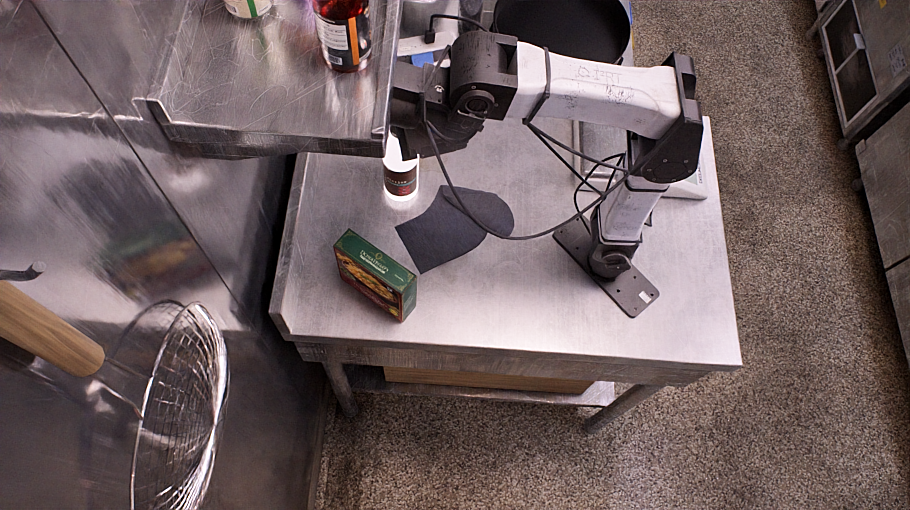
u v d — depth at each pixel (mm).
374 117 585
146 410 605
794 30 2480
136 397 581
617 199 894
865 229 2133
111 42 492
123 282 540
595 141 1161
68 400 470
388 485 1710
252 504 1035
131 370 515
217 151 693
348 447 1743
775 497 1762
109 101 495
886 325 1995
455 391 1653
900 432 1860
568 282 1111
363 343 1065
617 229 947
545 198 1177
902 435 1857
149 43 555
